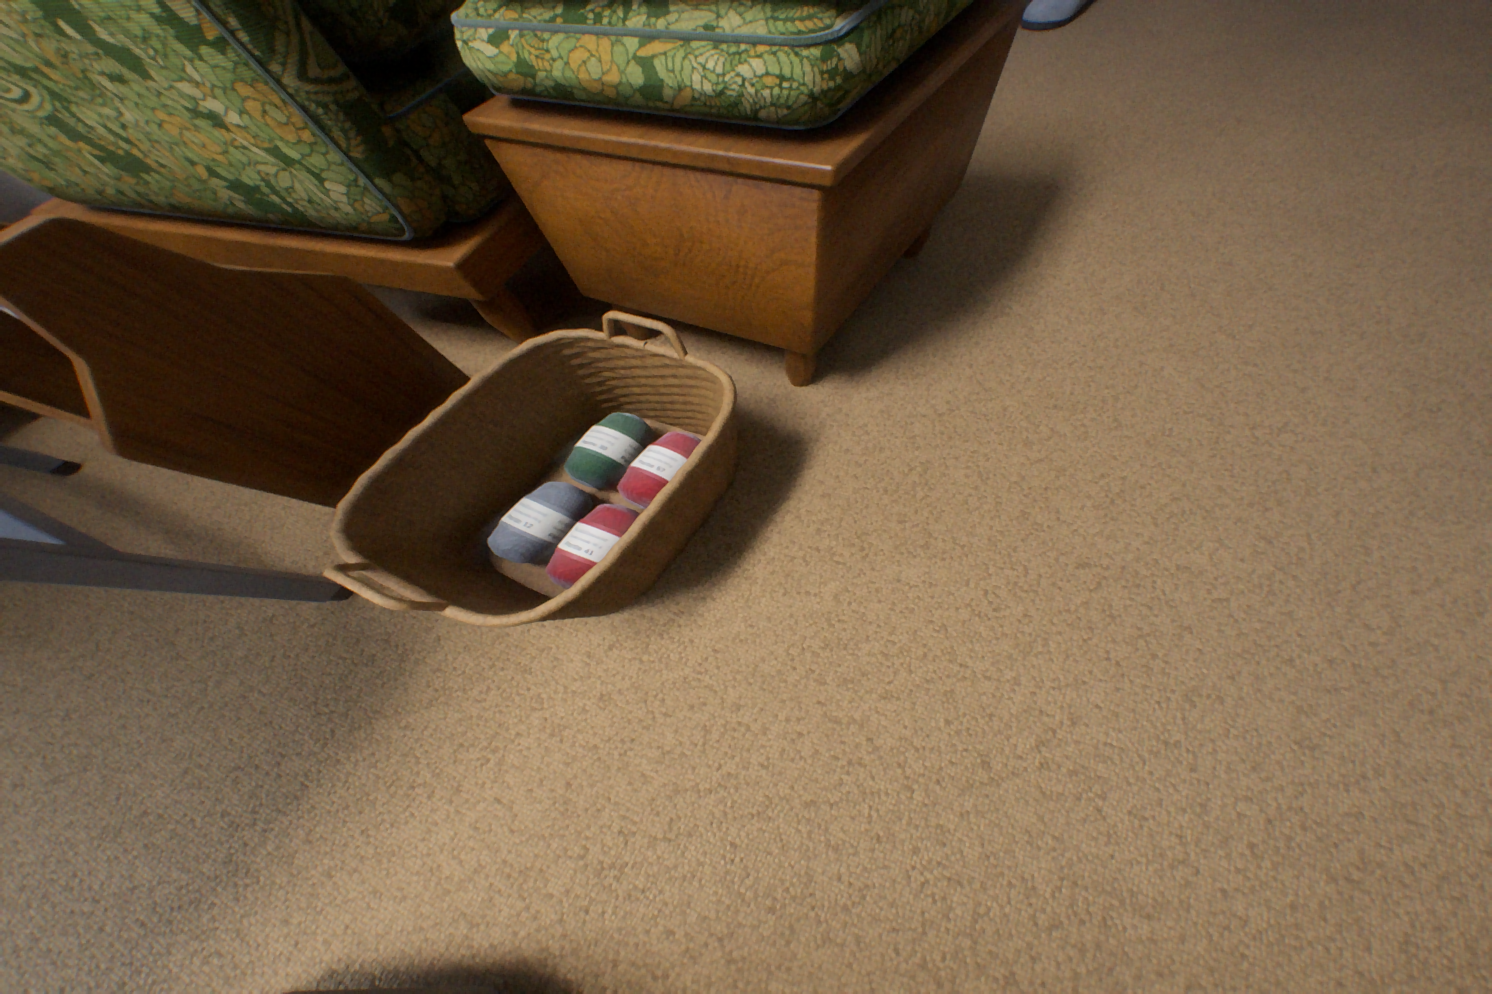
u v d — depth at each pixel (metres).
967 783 0.376
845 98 0.273
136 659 0.504
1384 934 0.312
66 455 0.672
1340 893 0.324
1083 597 0.436
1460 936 0.308
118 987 0.368
